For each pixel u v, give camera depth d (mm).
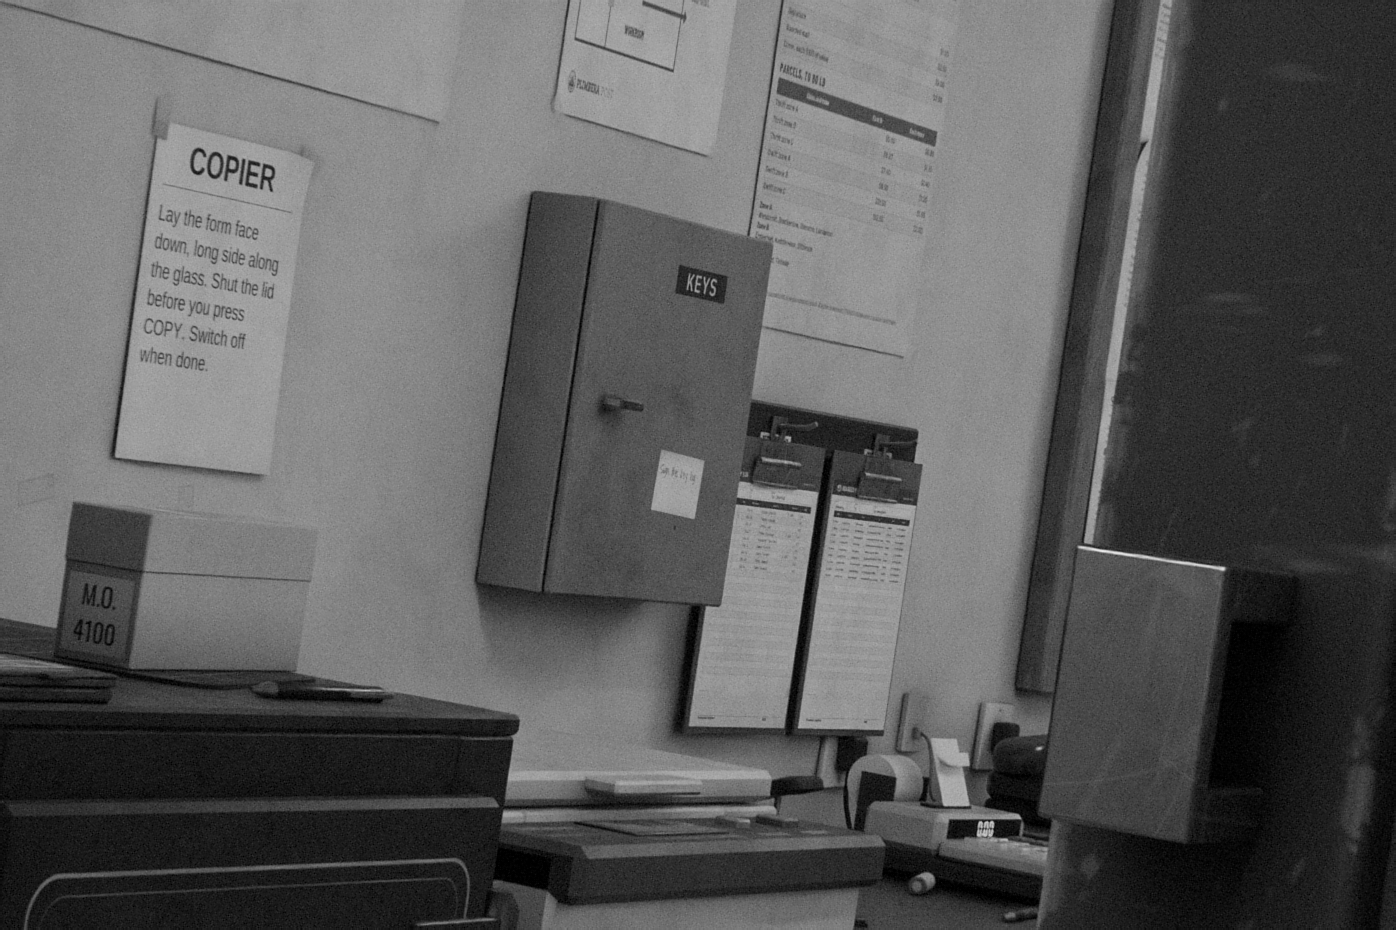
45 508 3032
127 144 3062
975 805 4577
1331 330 554
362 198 3360
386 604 3479
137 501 3135
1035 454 4698
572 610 3771
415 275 3449
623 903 2834
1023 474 4674
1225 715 558
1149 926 562
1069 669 540
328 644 3405
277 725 2271
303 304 3303
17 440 2991
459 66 3467
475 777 2477
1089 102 4701
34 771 2077
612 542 3645
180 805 2161
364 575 3441
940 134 4343
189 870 2170
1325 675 551
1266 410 558
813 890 3109
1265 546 557
